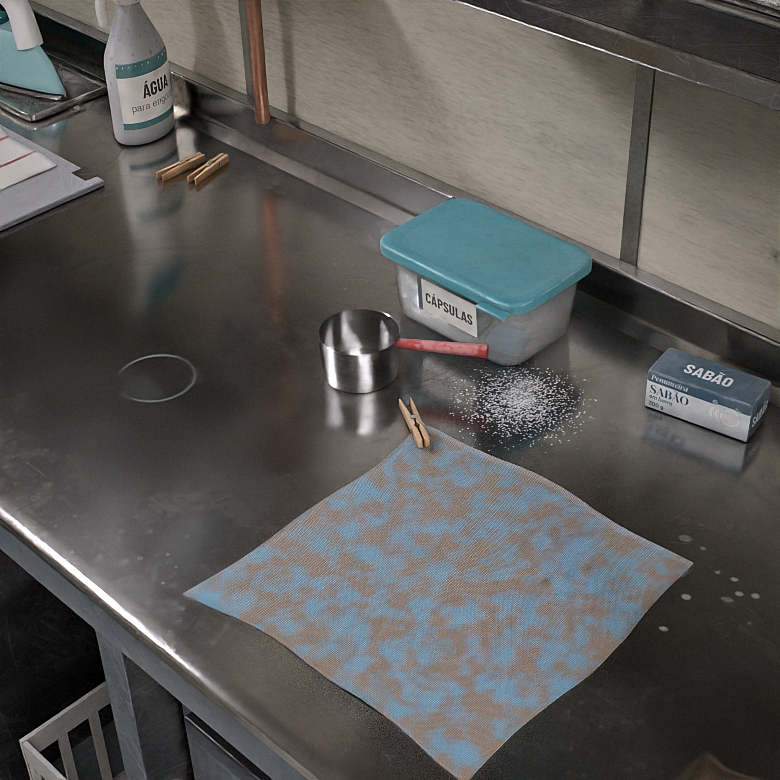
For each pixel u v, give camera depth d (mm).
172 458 1337
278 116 1778
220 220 1693
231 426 1374
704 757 1046
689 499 1275
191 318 1526
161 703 1355
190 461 1333
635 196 1437
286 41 1729
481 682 1107
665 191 1409
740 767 1038
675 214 1413
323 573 1207
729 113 1312
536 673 1113
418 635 1148
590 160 1462
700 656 1125
